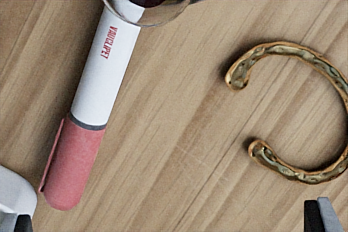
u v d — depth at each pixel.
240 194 0.409
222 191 0.410
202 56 0.381
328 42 0.369
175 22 0.376
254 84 0.383
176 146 0.404
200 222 0.420
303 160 0.396
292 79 0.379
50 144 0.415
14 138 0.417
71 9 0.382
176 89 0.391
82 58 0.392
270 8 0.366
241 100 0.388
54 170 0.402
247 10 0.368
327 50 0.370
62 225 0.435
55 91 0.402
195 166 0.407
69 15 0.383
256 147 0.387
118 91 0.396
